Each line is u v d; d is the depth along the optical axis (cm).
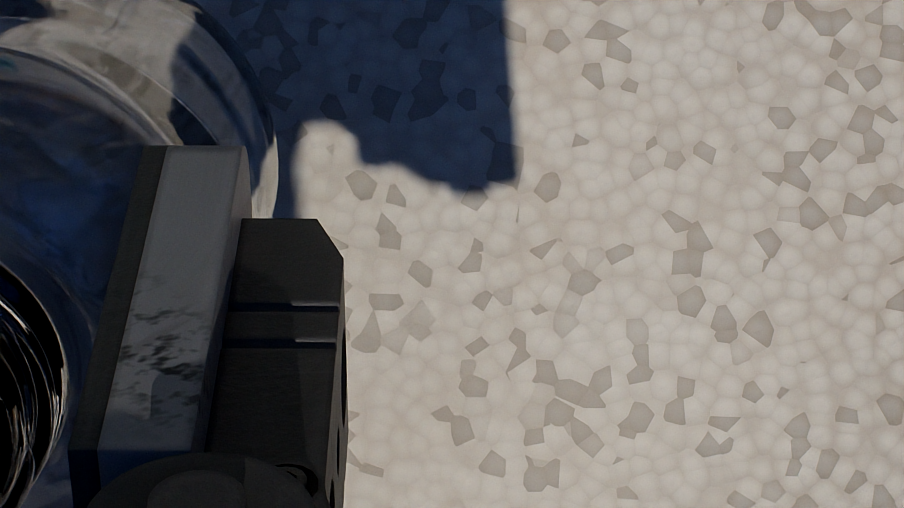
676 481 25.5
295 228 14.6
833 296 25.5
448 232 25.9
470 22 26.1
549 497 25.5
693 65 25.9
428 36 26.1
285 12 26.2
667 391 25.6
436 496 25.6
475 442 25.6
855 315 25.5
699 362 25.6
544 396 25.6
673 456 25.5
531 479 25.6
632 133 25.8
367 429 25.7
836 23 25.8
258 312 13.7
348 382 25.8
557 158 25.9
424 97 26.0
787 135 25.7
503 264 25.8
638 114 25.9
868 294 25.5
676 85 25.9
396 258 25.9
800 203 25.6
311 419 12.8
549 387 25.6
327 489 12.5
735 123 25.8
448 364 25.7
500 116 25.9
